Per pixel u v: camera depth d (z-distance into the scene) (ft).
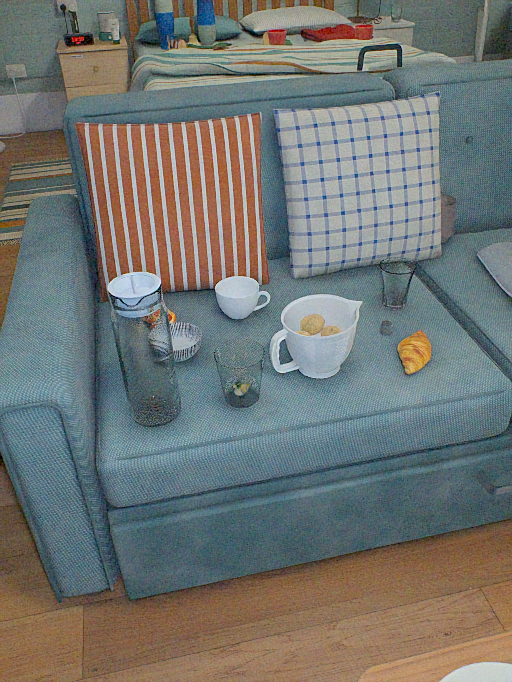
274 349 3.834
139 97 4.797
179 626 4.134
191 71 9.445
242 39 12.483
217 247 4.648
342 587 4.329
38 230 4.748
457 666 2.427
